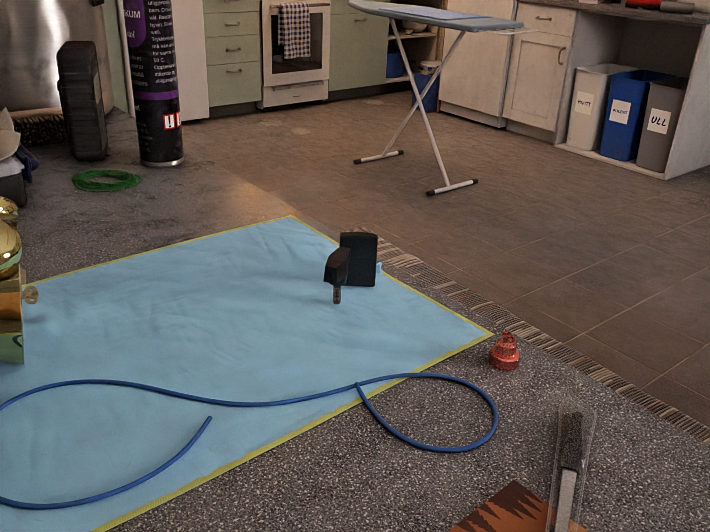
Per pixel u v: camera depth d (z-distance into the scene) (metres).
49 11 1.059
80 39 1.118
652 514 0.426
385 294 0.668
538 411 0.514
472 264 2.815
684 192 3.720
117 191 0.894
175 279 0.679
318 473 0.447
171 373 0.538
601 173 3.966
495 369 0.561
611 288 2.665
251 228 0.800
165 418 0.489
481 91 4.729
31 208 0.832
